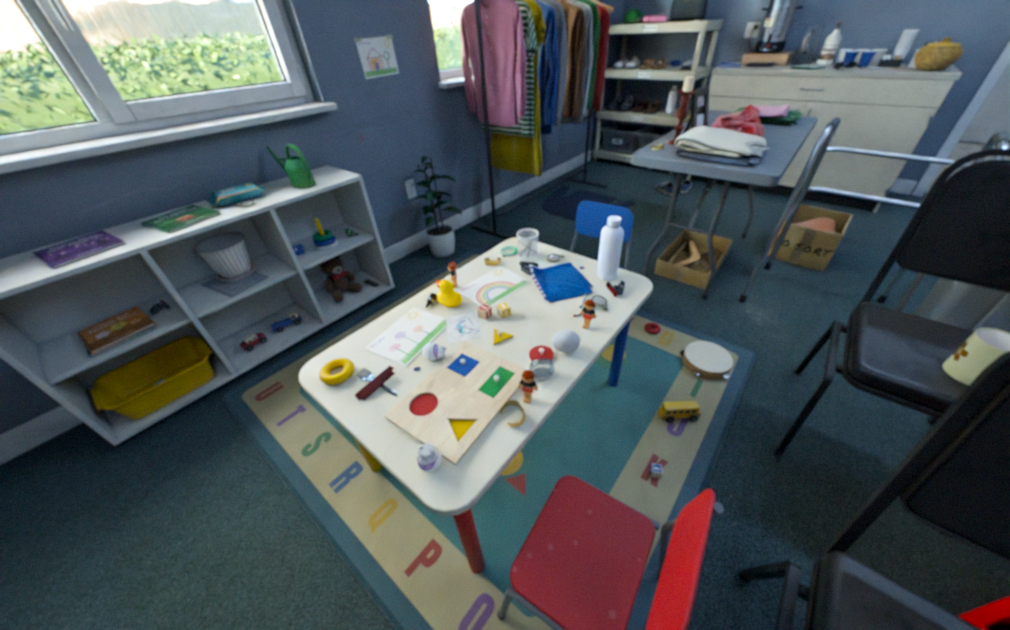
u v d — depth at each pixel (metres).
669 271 2.182
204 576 1.083
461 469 0.757
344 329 1.950
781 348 1.707
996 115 3.819
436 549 1.107
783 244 2.252
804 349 1.696
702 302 2.005
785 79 2.692
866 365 1.015
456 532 1.141
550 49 2.197
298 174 1.623
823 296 2.000
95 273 1.416
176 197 1.533
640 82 3.823
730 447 1.330
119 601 1.044
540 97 2.401
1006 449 0.513
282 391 1.627
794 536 1.097
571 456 1.324
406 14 1.995
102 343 1.322
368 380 0.962
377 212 2.291
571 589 0.770
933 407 0.946
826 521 1.125
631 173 3.717
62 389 1.285
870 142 2.583
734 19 3.135
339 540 1.138
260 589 1.051
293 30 1.686
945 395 0.928
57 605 1.043
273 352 1.759
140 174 1.427
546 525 0.867
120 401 1.521
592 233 1.770
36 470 1.381
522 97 2.142
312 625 0.982
